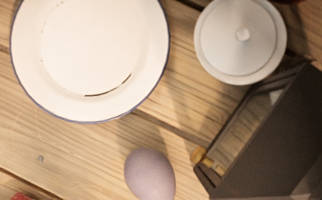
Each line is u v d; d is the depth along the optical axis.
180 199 0.572
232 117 0.519
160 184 0.517
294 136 0.319
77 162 0.582
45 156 0.587
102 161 0.578
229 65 0.470
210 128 0.553
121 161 0.574
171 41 0.543
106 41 0.549
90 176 0.583
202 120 0.553
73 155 0.582
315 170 0.301
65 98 0.556
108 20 0.544
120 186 0.579
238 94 0.542
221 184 0.352
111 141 0.572
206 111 0.550
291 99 0.329
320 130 0.305
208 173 0.435
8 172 0.929
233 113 0.530
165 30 0.523
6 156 0.594
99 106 0.551
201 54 0.473
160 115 0.559
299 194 0.305
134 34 0.543
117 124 0.568
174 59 0.546
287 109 0.329
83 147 0.578
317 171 0.301
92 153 0.578
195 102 0.550
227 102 0.545
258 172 0.331
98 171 0.580
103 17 0.544
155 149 0.536
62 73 0.562
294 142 0.317
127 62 0.549
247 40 0.454
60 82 0.564
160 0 0.537
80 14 0.548
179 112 0.555
